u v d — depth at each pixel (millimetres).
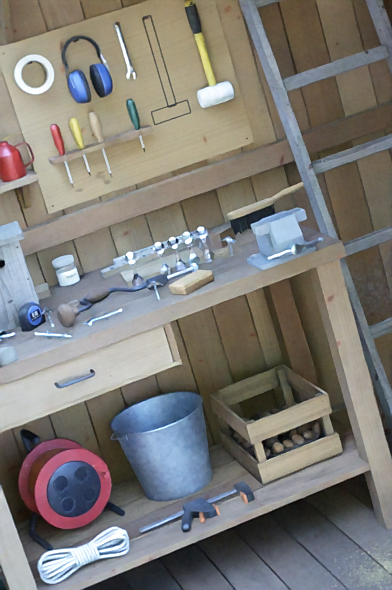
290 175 4552
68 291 4259
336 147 4581
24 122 4248
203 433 4292
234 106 4435
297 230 3853
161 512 4230
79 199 4345
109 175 4358
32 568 4117
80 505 4196
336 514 4393
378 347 4769
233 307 4582
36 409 3802
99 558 4013
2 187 4158
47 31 4244
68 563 3965
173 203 4405
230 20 4392
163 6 4305
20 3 4190
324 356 4716
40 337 3887
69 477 4167
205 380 4604
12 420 3788
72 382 3774
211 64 4386
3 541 3851
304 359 4556
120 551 4061
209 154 4442
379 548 4117
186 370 4577
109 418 4532
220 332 4586
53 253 4370
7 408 3777
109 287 4171
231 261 4069
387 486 4176
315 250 3936
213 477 4363
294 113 4515
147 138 4371
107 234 4410
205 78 4389
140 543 4074
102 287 4192
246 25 4411
